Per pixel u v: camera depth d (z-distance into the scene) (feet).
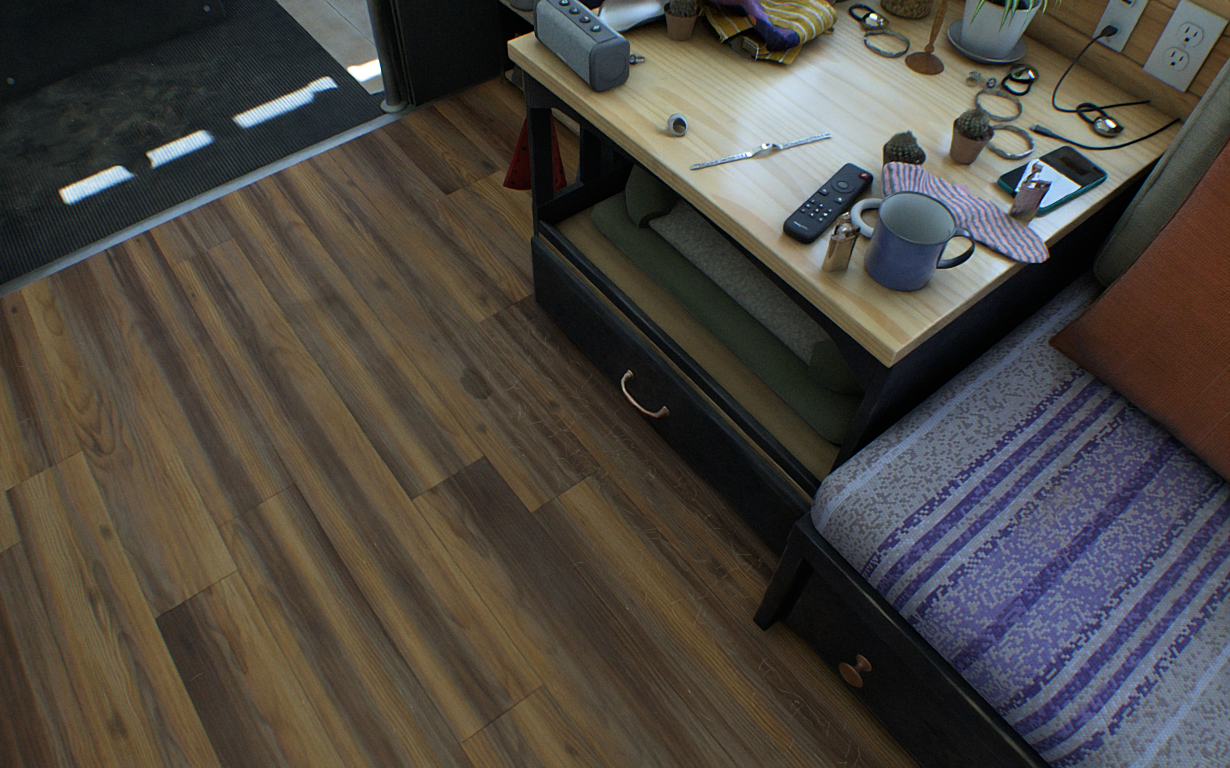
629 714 3.959
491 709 3.964
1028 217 3.229
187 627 4.172
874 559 2.986
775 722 3.937
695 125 3.582
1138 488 3.024
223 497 4.643
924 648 3.019
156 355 5.262
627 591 4.348
